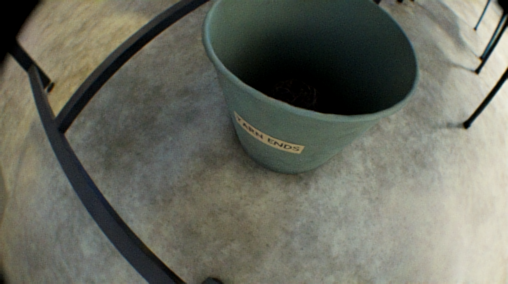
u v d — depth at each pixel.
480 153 0.522
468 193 0.486
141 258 0.270
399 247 0.446
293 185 0.468
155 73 0.517
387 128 0.511
